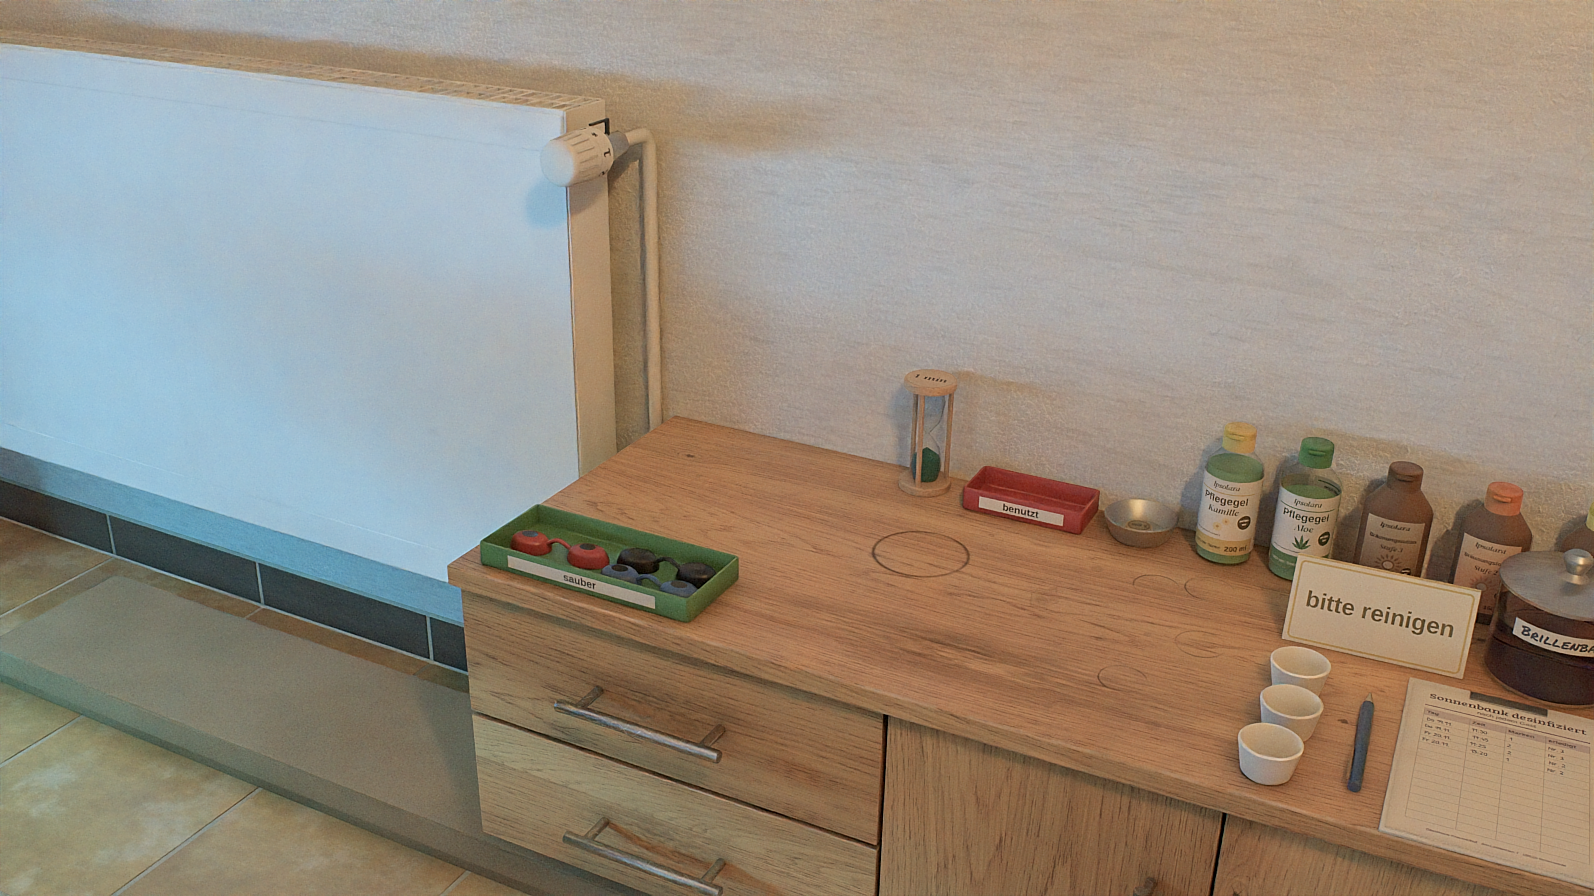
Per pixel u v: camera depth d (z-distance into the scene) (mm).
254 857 1681
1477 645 1291
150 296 1900
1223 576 1397
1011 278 1477
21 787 1783
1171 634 1301
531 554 1400
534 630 1389
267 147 1715
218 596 2212
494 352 1670
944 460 1586
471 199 1607
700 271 1639
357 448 1826
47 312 2009
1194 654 1271
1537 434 1303
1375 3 1238
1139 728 1170
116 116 1811
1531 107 1213
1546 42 1191
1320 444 1351
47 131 1879
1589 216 1222
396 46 1716
